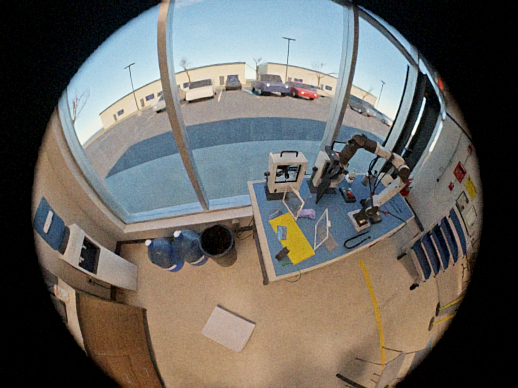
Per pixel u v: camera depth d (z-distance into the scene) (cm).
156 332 72.0
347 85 50.4
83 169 45.2
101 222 84.3
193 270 119.9
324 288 110.8
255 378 54.4
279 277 52.6
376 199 53.4
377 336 62.7
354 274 116.2
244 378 54.0
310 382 45.2
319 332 83.4
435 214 102.6
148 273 110.4
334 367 52.8
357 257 128.0
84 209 62.2
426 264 76.8
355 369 41.8
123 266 87.3
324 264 55.4
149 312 84.0
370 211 55.8
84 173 47.1
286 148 261.8
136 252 122.5
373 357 44.1
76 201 50.7
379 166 122.8
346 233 64.7
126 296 86.5
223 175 205.4
